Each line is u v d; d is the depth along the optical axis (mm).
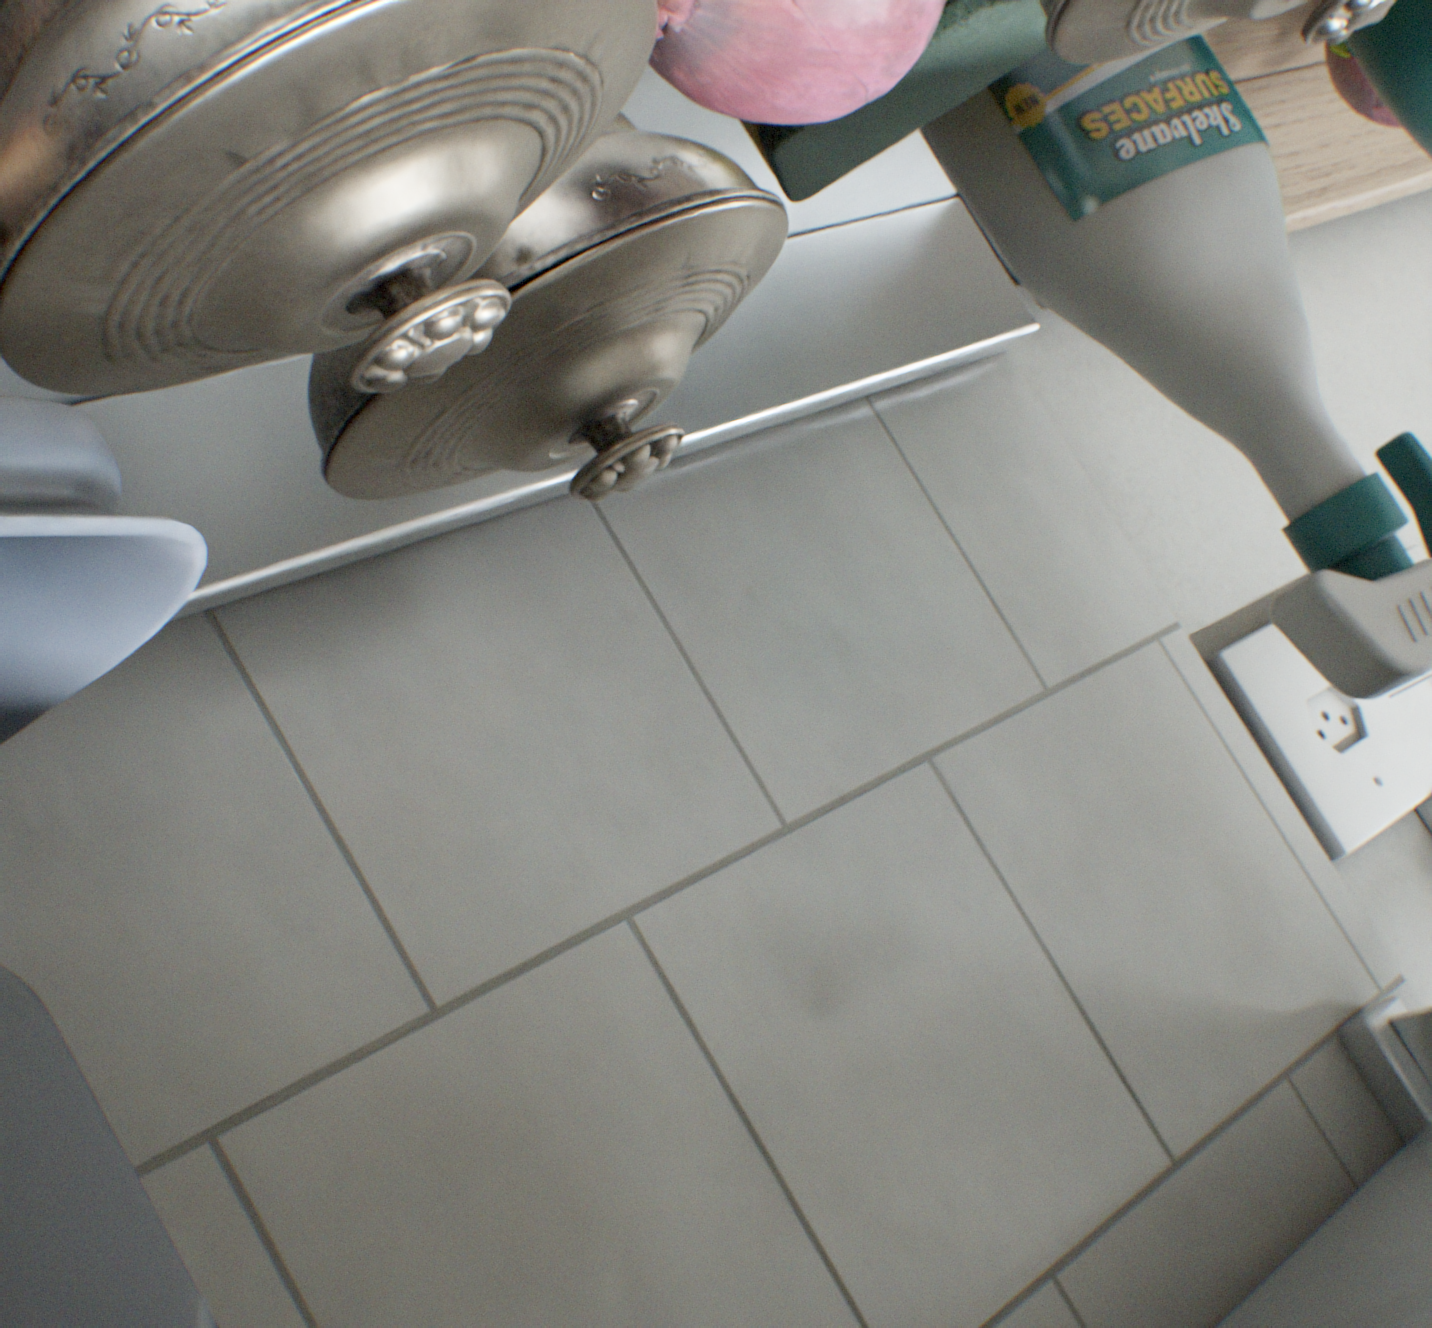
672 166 565
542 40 408
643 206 554
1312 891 911
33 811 606
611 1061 677
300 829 650
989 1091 761
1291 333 767
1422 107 905
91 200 383
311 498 680
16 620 318
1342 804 941
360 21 377
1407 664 743
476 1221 628
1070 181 747
